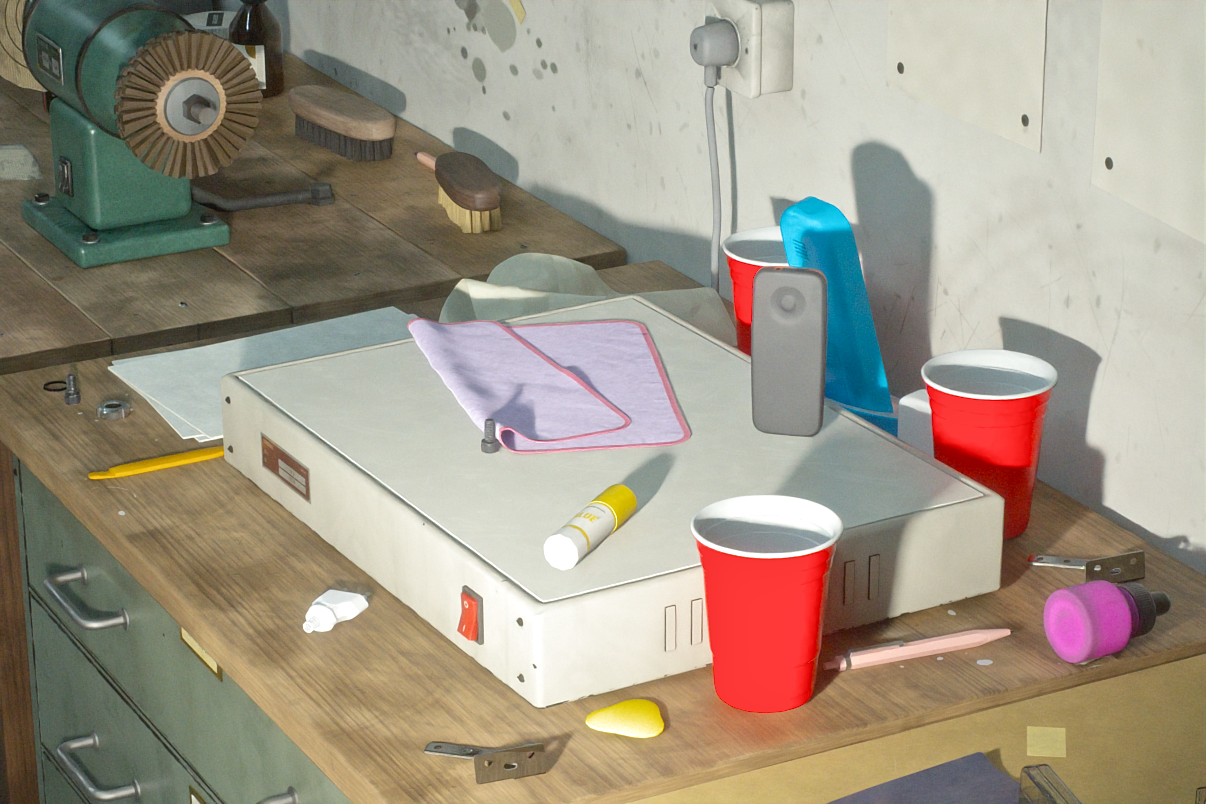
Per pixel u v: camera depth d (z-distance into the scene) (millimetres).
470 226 3060
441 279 2938
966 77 2460
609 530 2134
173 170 2855
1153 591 2242
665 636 2097
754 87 2679
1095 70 2315
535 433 2318
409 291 2924
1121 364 2351
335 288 2916
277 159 3293
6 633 2867
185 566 2293
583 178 3081
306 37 3643
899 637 2175
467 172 3090
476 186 3047
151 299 2893
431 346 2472
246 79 2857
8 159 3297
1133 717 2062
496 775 1982
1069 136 2358
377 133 3259
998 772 1987
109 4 2942
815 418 2305
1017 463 2296
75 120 2983
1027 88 2391
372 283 2928
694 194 2888
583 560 2115
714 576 2040
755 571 2018
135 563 2323
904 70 2537
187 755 2394
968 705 2088
